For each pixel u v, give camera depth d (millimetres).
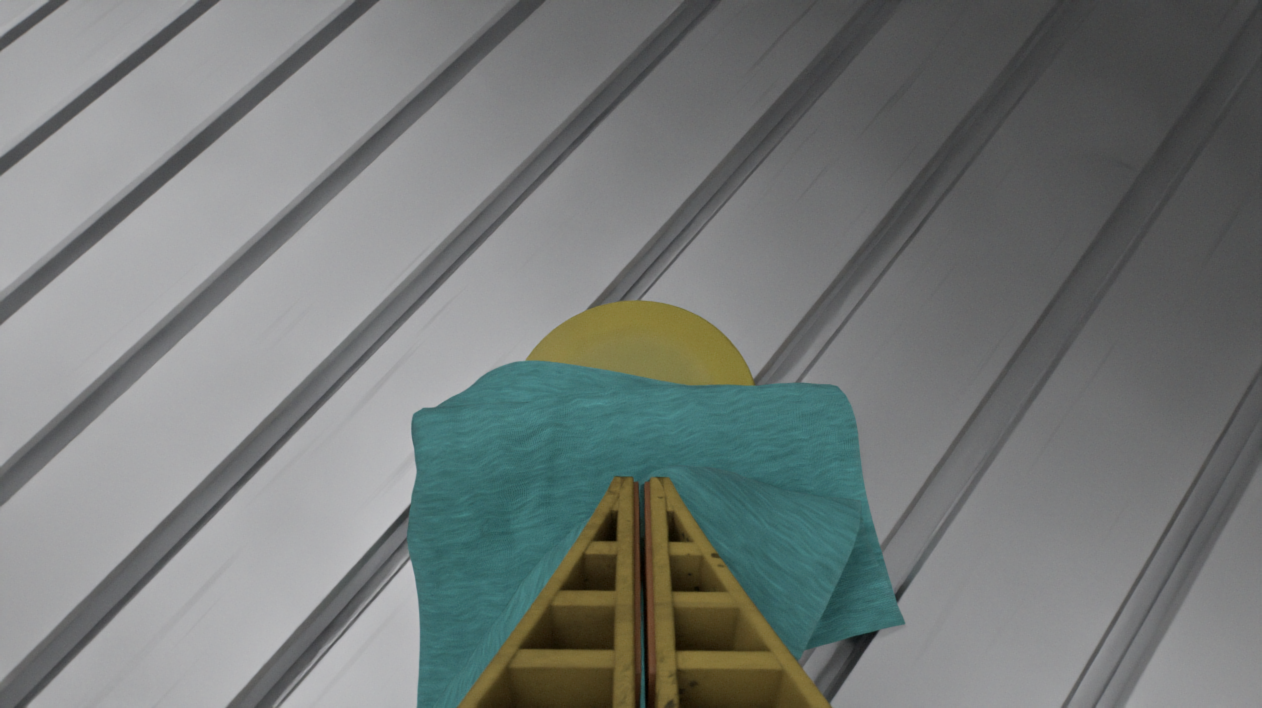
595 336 217
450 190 257
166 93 285
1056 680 187
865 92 259
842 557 177
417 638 202
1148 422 209
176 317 249
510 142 263
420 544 195
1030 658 189
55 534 222
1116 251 242
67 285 255
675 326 216
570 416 189
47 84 291
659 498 153
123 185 269
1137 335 219
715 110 261
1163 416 209
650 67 286
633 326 217
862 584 195
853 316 228
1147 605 202
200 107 281
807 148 252
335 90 278
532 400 209
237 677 202
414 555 197
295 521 217
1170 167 252
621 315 219
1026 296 226
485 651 175
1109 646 199
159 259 256
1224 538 196
